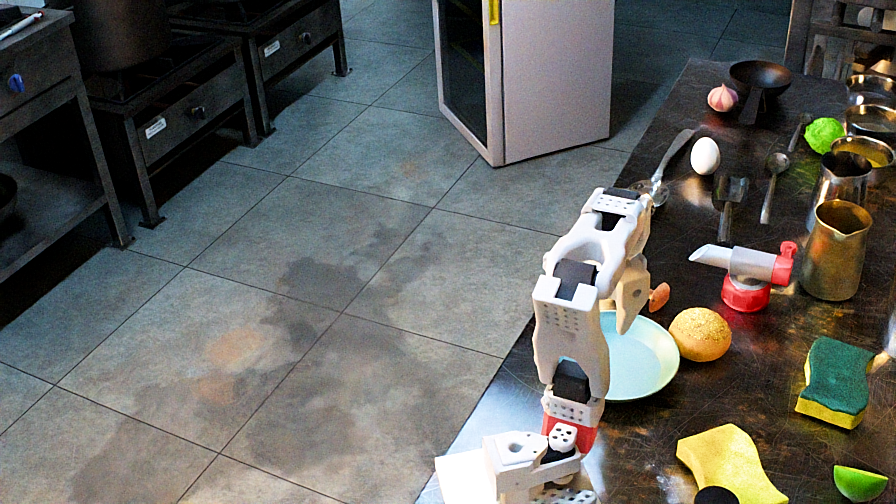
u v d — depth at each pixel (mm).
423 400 2194
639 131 3202
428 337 2379
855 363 957
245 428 2151
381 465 2035
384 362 2311
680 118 1482
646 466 900
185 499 1983
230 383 2280
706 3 4159
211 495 1989
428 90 3565
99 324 2503
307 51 3544
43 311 2566
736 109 1498
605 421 953
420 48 3909
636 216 796
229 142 3322
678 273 1149
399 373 2275
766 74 1559
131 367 2349
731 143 1407
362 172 3082
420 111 3422
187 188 3074
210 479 2027
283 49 3310
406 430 2118
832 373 947
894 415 927
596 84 3000
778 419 937
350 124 3372
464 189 2955
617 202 813
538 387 1001
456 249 2689
